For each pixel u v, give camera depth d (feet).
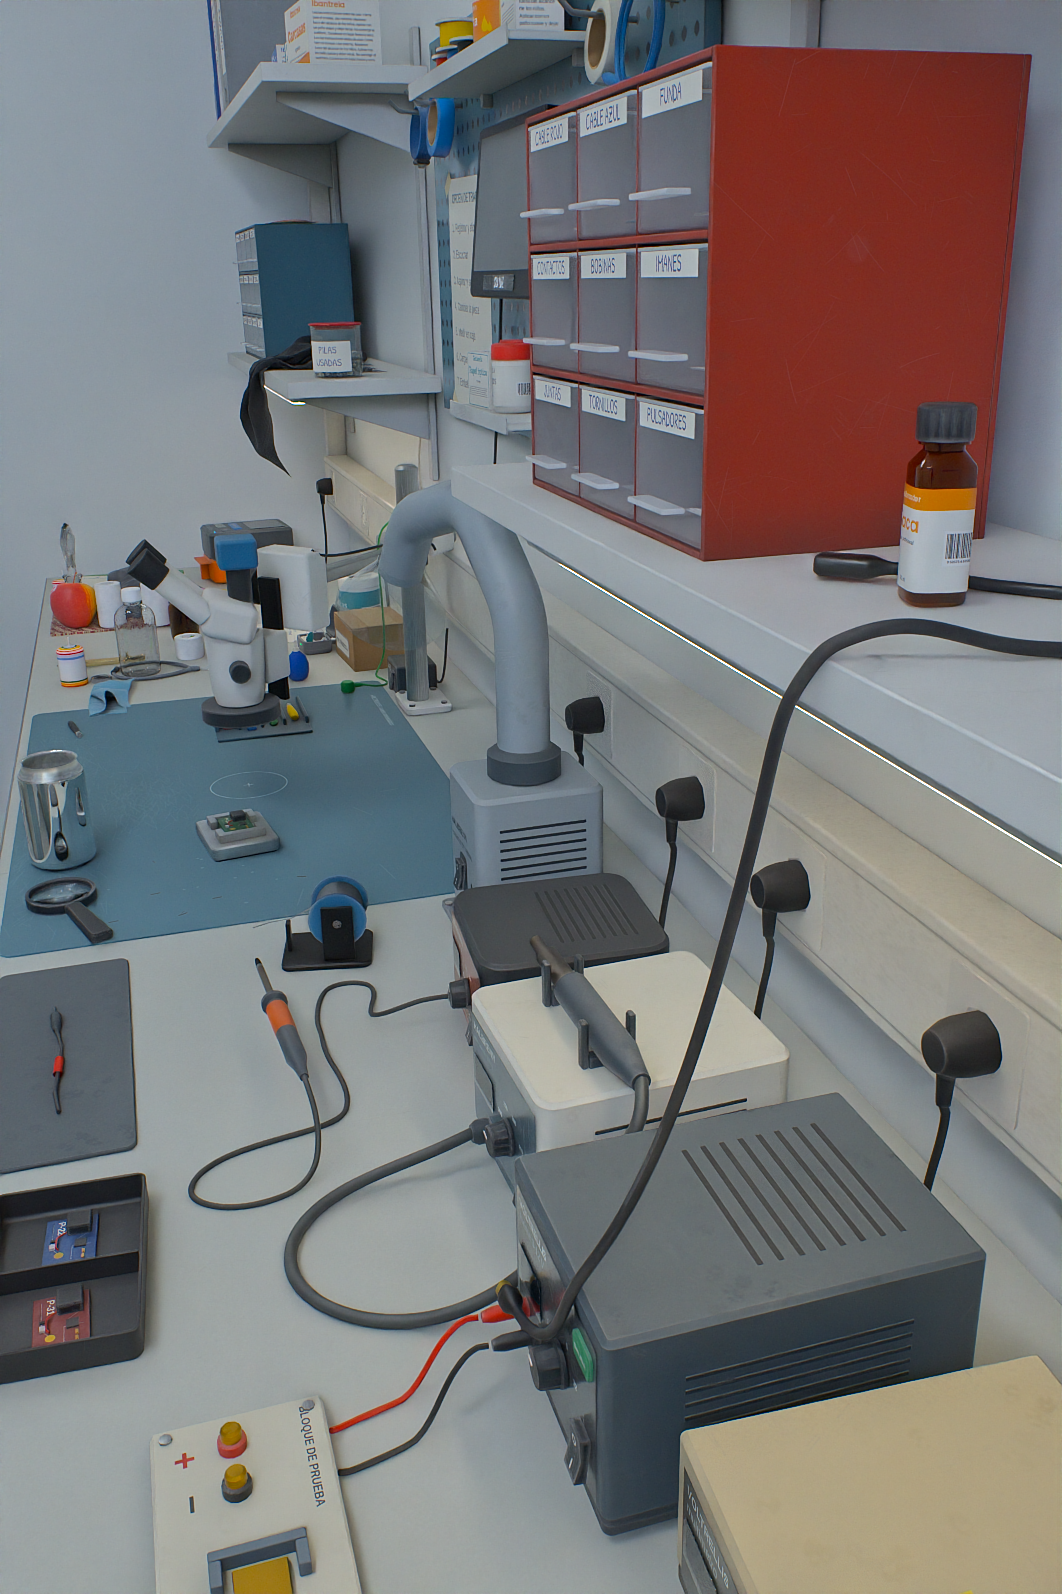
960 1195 2.926
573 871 3.975
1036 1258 2.682
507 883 3.924
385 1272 2.729
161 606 7.830
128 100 8.598
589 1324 2.040
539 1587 2.067
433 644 7.409
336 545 9.943
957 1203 2.898
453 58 4.410
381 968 3.934
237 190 8.956
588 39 3.714
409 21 6.319
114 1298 2.665
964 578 1.834
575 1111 2.632
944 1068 2.405
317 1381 2.462
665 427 2.250
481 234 4.948
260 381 7.192
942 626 1.584
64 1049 3.525
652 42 3.298
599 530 2.461
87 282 8.878
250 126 7.449
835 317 2.099
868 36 2.724
